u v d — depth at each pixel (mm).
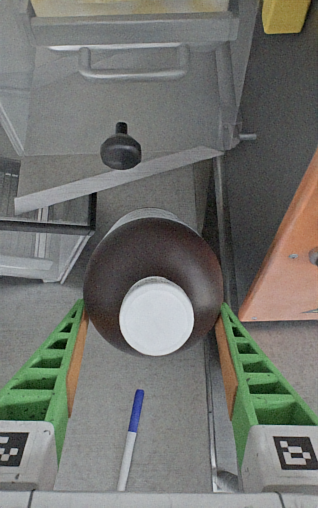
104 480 496
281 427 155
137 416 511
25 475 134
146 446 509
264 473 140
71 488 494
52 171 421
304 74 214
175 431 515
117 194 640
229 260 490
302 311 407
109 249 203
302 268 307
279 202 269
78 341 198
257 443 149
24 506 119
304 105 216
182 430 515
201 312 202
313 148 205
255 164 337
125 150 265
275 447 147
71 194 392
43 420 169
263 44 299
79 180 372
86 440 513
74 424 519
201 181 1093
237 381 177
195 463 502
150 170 362
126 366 545
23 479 133
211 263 207
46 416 154
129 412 524
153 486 493
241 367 183
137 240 200
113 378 539
